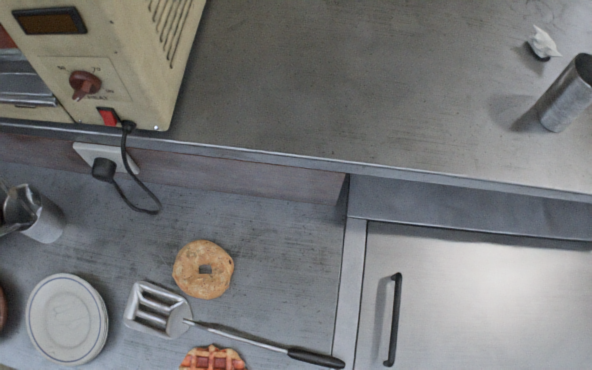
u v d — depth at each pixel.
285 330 0.668
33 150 0.676
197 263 0.683
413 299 0.703
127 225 0.722
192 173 0.678
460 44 0.646
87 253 0.703
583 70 0.531
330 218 0.733
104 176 0.629
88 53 0.410
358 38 0.643
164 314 0.672
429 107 0.604
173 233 0.719
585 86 0.485
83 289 0.650
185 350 0.653
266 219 0.731
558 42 0.659
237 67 0.622
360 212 0.753
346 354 0.669
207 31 0.645
